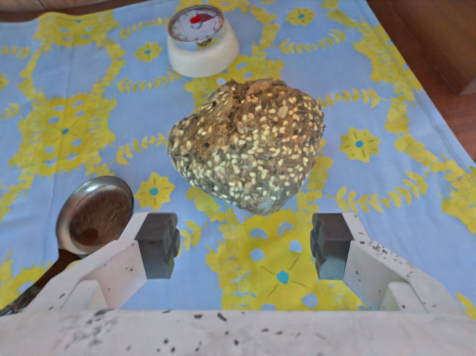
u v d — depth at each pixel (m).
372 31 0.265
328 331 0.054
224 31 0.252
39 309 0.068
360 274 0.088
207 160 0.183
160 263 0.095
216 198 0.205
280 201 0.181
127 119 0.251
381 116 0.221
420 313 0.058
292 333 0.053
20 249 0.204
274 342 0.052
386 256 0.081
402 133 0.212
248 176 0.176
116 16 0.326
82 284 0.074
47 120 0.259
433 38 0.233
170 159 0.226
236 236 0.190
